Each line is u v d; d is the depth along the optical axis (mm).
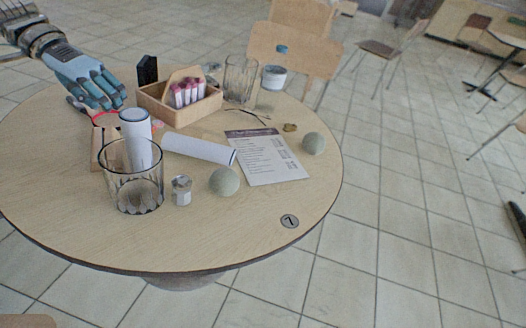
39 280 981
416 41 5097
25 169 509
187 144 590
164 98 654
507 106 3438
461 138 2497
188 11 3666
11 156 524
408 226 1549
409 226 1550
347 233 1426
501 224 1721
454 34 5311
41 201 468
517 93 3972
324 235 1388
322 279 1209
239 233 501
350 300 1162
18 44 382
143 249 443
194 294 1057
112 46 2467
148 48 2579
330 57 1286
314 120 849
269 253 484
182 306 1017
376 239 1435
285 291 1137
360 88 2873
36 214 449
